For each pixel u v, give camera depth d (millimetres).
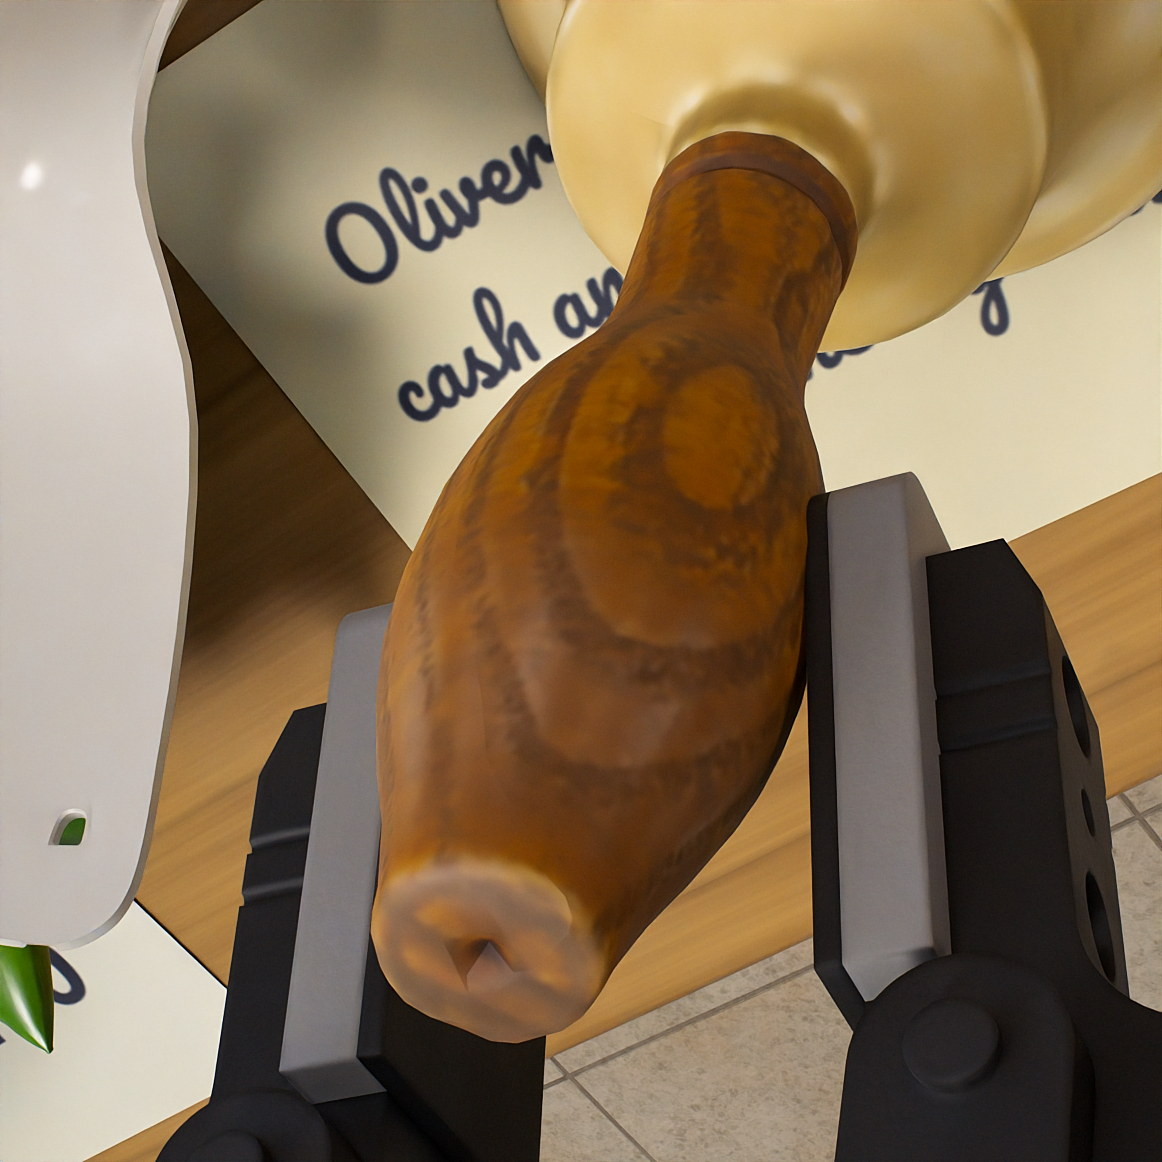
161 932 369
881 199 211
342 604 328
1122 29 236
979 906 139
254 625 333
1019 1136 123
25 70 242
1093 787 153
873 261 217
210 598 332
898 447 295
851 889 138
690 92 210
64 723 219
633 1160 1733
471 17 277
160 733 215
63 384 237
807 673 149
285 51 284
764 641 146
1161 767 313
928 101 209
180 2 240
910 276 220
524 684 137
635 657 139
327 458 315
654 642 140
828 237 193
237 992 156
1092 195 260
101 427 234
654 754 137
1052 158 223
